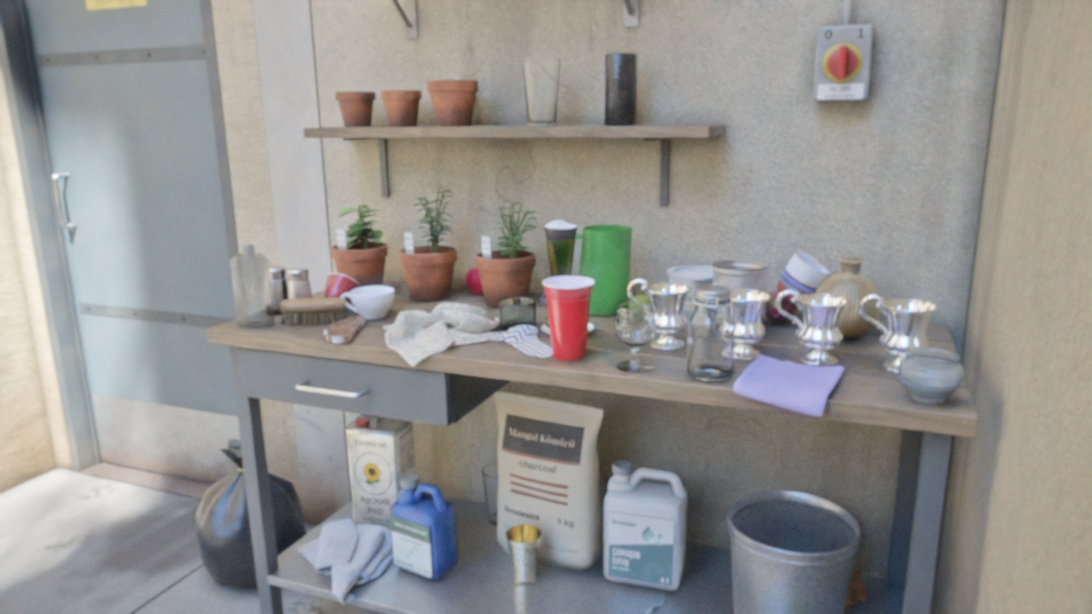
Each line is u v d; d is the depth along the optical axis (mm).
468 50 2038
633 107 1819
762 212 1860
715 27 1802
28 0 2679
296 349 1710
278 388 1772
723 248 1914
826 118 1760
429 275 1989
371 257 2060
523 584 1902
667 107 1884
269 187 2382
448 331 1637
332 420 2505
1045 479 963
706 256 1934
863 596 1809
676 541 1825
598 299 1848
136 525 2645
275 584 1953
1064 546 859
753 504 1821
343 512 2262
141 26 2525
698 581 1910
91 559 2446
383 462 2088
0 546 2527
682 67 1850
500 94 2034
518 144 2048
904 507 1818
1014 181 1336
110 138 2688
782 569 1594
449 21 2039
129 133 2651
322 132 2024
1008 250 1336
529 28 1964
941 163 1697
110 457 3082
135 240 2758
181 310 2755
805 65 1750
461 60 2052
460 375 1654
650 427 2099
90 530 2618
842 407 1303
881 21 1675
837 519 1755
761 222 1866
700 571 1951
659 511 1816
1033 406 1058
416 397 1636
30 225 2814
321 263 2375
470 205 2142
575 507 1915
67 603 2227
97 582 2325
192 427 2871
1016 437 1146
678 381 1409
